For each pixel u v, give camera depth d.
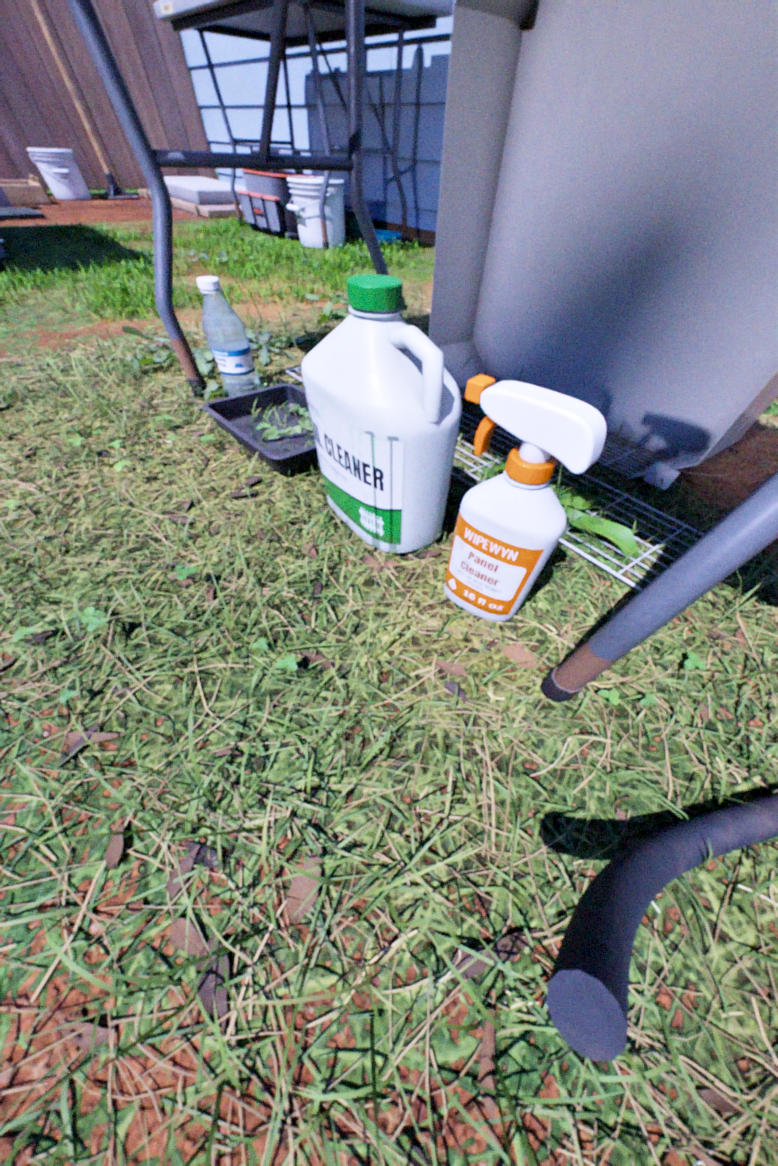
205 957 0.215
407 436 0.338
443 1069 0.220
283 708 0.354
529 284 0.684
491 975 0.243
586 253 0.595
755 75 0.400
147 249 1.590
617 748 0.340
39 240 1.682
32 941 0.247
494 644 0.406
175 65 2.598
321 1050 0.222
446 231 0.639
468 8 0.466
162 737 0.333
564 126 0.533
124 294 1.066
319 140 2.166
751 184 0.441
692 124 0.449
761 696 0.382
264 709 0.353
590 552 0.510
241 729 0.330
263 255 1.555
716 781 0.327
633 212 0.529
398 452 0.351
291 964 0.244
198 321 1.056
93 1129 0.202
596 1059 0.135
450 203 0.612
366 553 0.490
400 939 0.235
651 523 0.555
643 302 0.576
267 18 1.528
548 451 0.254
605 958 0.155
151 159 0.514
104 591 0.434
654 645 0.416
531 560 0.324
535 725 0.347
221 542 0.492
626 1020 0.136
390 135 1.850
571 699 0.371
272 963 0.242
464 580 0.391
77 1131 0.201
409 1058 0.222
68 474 0.575
